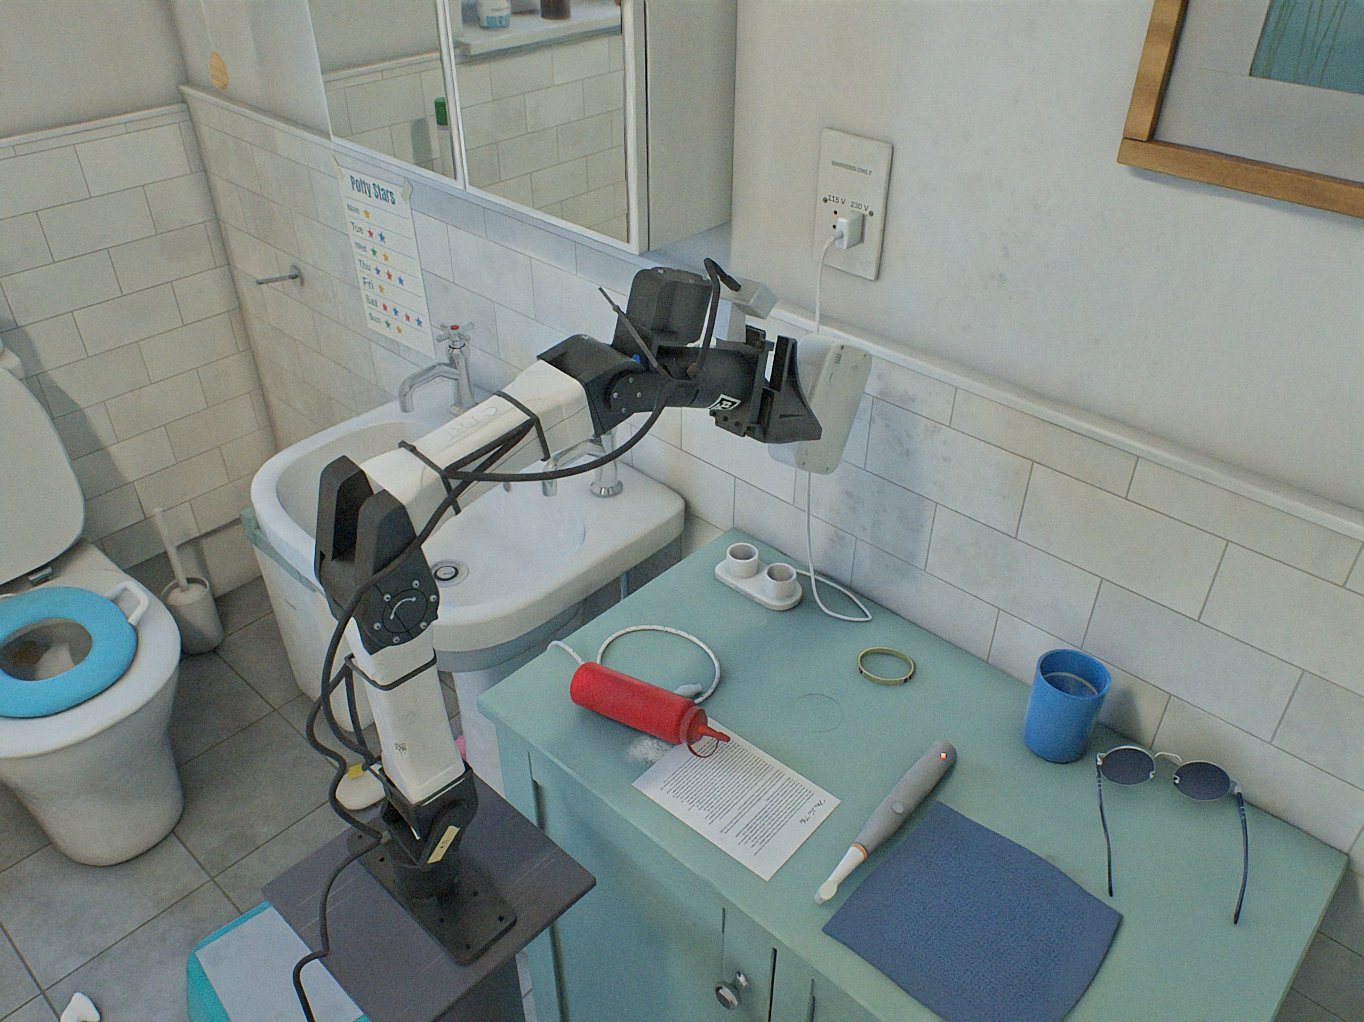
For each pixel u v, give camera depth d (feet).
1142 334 3.230
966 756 3.737
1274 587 3.210
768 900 3.260
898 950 3.108
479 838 3.615
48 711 5.552
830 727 3.844
